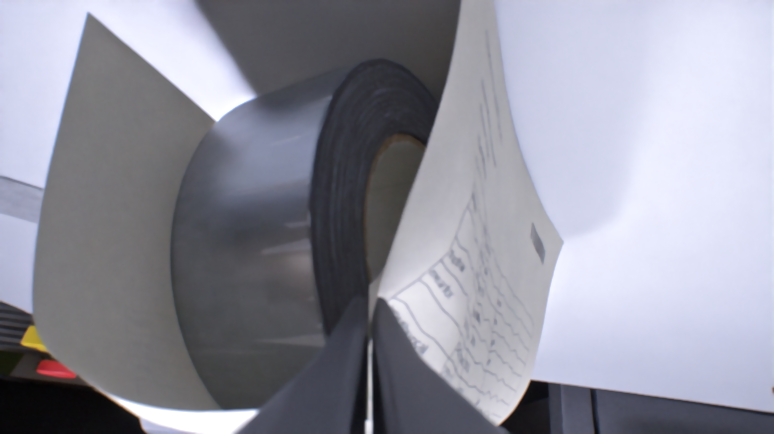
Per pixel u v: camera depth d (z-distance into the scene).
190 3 0.163
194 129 0.172
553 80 0.173
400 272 0.098
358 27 0.163
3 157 0.274
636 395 0.749
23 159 0.273
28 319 0.949
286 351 0.110
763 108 0.174
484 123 0.123
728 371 0.485
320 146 0.111
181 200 0.128
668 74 0.165
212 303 0.118
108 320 0.115
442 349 0.115
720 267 0.287
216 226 0.118
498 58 0.152
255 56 0.180
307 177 0.107
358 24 0.162
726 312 0.348
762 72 0.160
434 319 0.110
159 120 0.156
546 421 0.893
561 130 0.196
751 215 0.235
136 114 0.147
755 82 0.164
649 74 0.166
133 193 0.138
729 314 0.351
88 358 0.103
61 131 0.121
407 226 0.086
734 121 0.181
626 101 0.178
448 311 0.111
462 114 0.097
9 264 0.457
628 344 0.447
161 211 0.147
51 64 0.199
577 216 0.255
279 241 0.107
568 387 0.743
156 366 0.123
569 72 0.169
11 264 0.457
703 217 0.241
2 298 0.586
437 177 0.089
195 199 0.125
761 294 0.313
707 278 0.302
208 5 0.162
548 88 0.177
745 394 0.561
